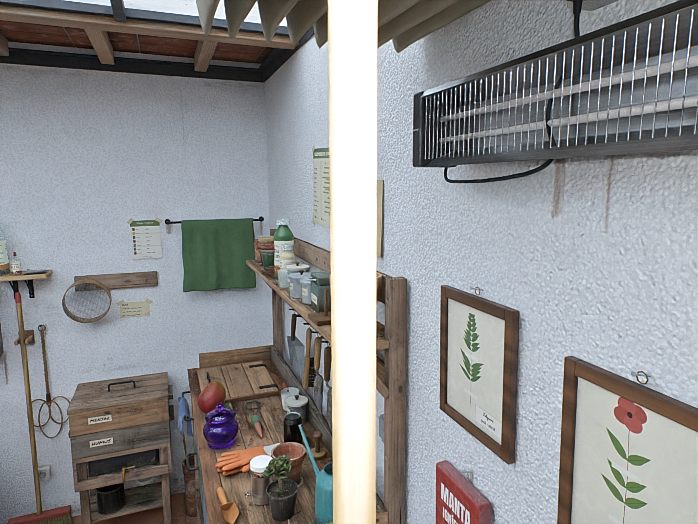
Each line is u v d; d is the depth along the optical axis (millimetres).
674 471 607
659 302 629
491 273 948
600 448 710
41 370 2604
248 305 2947
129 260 2680
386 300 1260
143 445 2489
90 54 2487
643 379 657
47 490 2698
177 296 2794
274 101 2603
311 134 2010
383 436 1371
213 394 2014
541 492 855
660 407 610
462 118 919
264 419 2005
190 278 2715
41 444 2655
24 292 2527
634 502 664
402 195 1279
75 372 2663
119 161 2595
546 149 672
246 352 2633
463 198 1022
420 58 1155
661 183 618
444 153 956
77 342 2646
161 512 2787
